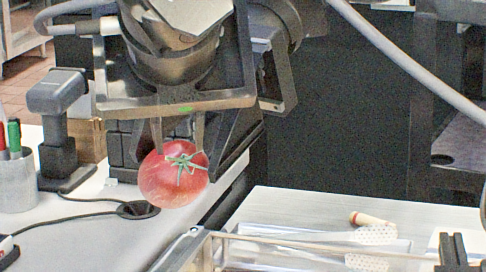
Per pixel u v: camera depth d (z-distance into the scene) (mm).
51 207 1342
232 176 1498
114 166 1414
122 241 1229
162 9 455
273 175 2955
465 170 1940
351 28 2700
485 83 2616
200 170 680
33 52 5856
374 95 2748
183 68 527
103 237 1242
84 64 3399
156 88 552
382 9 2648
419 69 367
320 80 2790
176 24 453
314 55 2769
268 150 2930
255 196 1541
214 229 1433
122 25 507
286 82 698
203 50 509
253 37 676
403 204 1490
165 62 507
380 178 2834
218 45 562
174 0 457
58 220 1287
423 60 1901
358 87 2756
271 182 2966
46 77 1410
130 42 504
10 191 1310
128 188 1404
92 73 3401
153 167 680
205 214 1415
